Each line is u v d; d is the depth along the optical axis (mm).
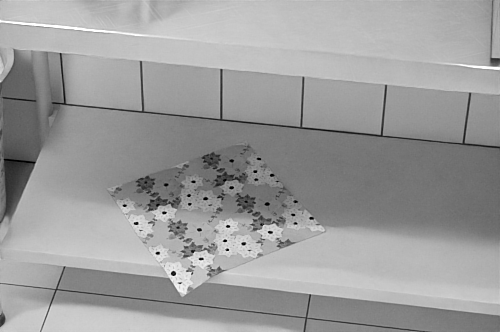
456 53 2635
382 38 2670
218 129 3536
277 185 3369
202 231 3238
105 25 2691
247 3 2758
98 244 3202
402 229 3255
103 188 3354
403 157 3460
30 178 3378
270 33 2678
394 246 3210
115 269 3177
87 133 3516
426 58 2622
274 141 3502
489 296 3090
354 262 3167
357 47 2646
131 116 3573
